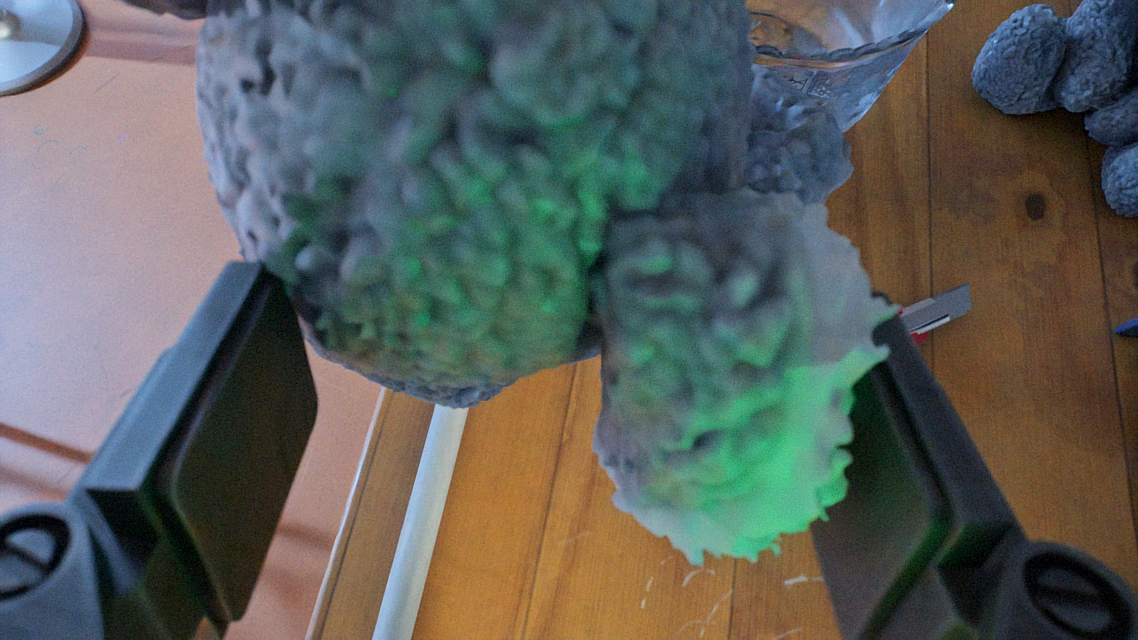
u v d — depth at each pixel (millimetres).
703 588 393
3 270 1360
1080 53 476
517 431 431
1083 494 407
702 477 86
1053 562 71
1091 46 472
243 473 87
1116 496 407
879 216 485
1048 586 68
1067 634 63
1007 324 451
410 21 74
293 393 103
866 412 87
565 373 445
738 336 79
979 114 517
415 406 439
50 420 1236
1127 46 464
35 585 64
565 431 430
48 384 1263
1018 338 447
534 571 399
